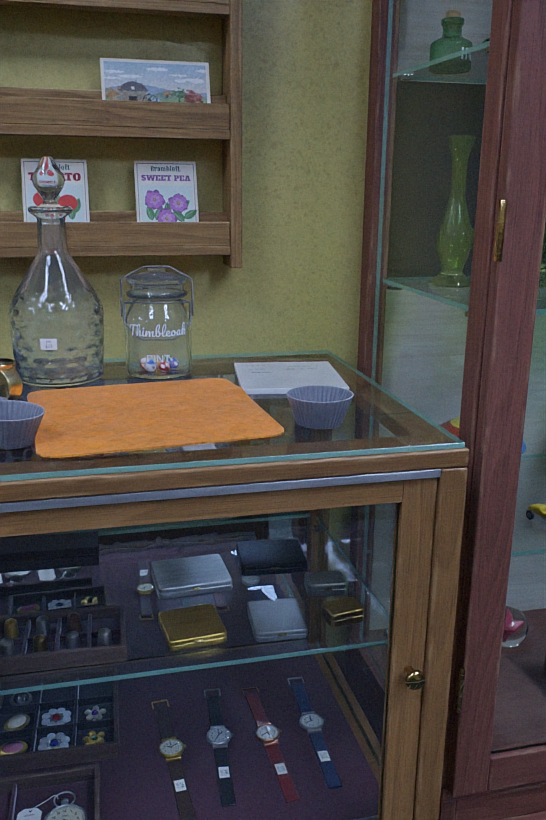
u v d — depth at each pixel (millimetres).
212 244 1060
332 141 1123
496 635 911
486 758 959
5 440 720
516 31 734
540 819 1016
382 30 1054
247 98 1079
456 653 931
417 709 843
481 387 836
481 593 890
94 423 806
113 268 1098
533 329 815
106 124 989
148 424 805
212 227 1054
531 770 982
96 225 1018
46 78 1014
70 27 1005
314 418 796
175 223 1041
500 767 968
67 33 1006
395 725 842
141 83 1010
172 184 1057
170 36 1036
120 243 1031
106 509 699
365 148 1137
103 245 1027
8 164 1031
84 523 698
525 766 977
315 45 1082
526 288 800
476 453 854
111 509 701
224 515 728
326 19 1076
